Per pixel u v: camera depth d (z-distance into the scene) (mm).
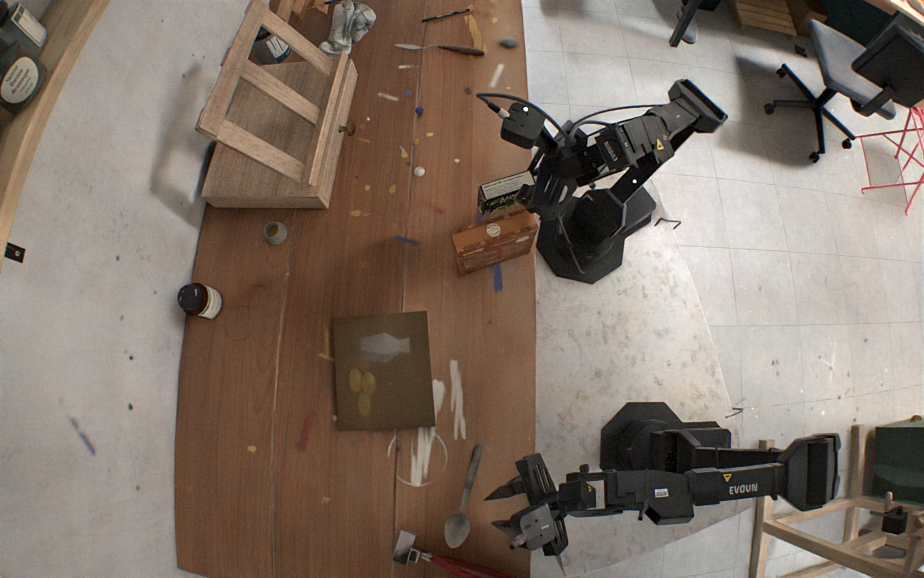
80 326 490
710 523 785
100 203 523
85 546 430
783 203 1595
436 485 668
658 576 1280
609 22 1858
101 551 461
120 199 568
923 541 524
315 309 747
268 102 800
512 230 630
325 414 703
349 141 826
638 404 850
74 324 478
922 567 802
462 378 709
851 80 1240
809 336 1454
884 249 1521
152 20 562
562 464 838
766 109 1679
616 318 905
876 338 1426
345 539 650
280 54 863
